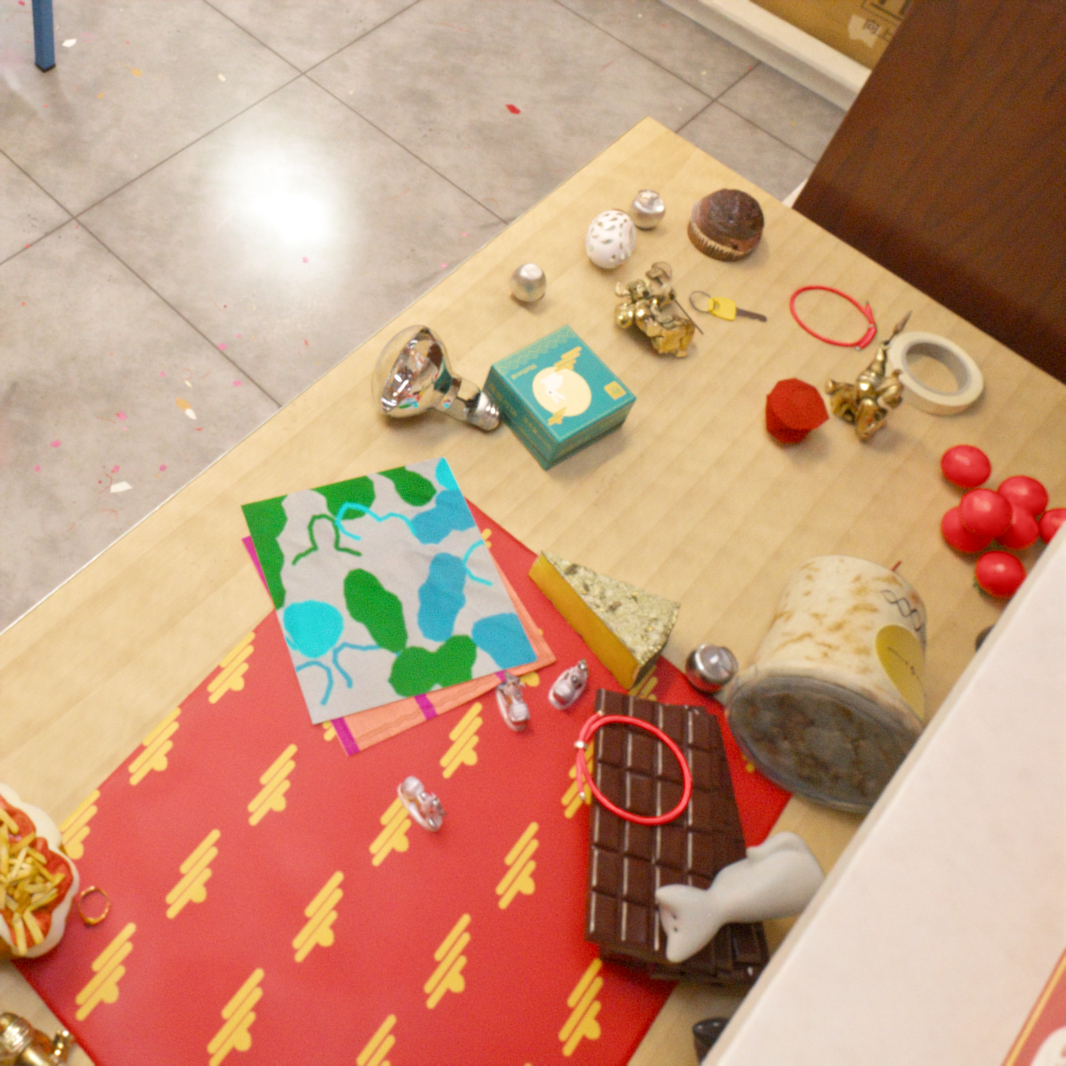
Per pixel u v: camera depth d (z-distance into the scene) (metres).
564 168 2.470
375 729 0.887
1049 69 1.028
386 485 1.012
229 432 2.038
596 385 1.035
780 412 1.039
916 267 1.206
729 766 0.884
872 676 0.815
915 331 1.148
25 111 2.491
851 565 0.894
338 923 0.806
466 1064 0.760
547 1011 0.781
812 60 2.579
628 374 1.100
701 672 0.900
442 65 2.648
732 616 0.958
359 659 0.917
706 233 1.178
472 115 2.554
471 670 0.916
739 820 0.832
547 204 1.226
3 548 1.885
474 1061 0.761
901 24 1.101
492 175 2.446
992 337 1.183
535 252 1.185
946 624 0.963
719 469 1.042
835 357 1.124
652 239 1.204
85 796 0.848
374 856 0.834
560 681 0.903
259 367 2.124
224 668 0.910
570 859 0.839
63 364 2.106
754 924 0.791
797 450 1.058
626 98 2.612
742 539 1.001
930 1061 0.325
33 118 2.480
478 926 0.810
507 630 0.938
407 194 2.401
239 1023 0.768
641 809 0.811
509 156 2.483
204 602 0.942
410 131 2.514
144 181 2.386
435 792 0.862
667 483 1.031
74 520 1.921
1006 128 1.078
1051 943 0.345
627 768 0.829
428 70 2.635
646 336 1.128
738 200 1.165
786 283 1.177
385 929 0.805
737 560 0.989
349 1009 0.776
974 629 0.962
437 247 2.319
